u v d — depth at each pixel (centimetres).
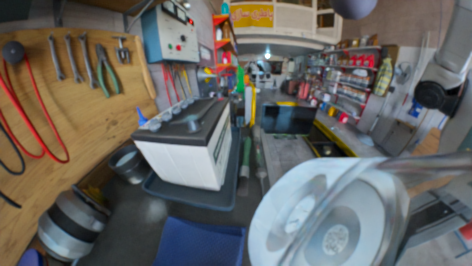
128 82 29.7
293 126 168.7
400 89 77.7
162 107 52.8
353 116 183.5
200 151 16.1
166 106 56.1
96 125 19.6
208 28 106.5
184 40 48.0
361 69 148.6
